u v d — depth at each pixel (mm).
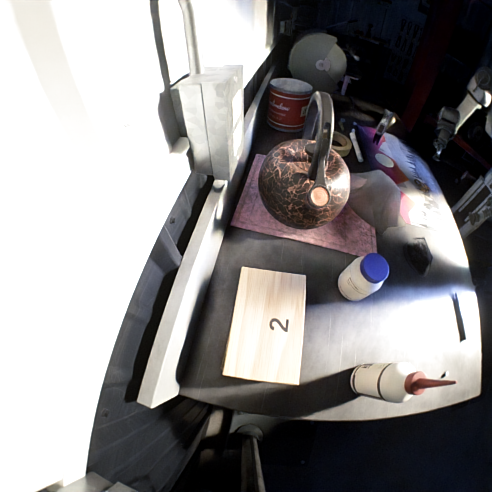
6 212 58
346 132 616
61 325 100
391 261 365
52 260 90
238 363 214
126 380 174
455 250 376
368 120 688
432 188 490
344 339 292
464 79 1829
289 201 317
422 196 467
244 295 258
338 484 588
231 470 686
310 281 346
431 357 258
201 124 186
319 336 297
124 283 142
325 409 236
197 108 171
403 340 282
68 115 77
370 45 2286
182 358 252
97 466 100
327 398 245
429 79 1426
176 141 218
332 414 230
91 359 105
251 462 469
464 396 197
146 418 201
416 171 527
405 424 740
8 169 55
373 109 764
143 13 95
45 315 87
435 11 783
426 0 1128
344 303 324
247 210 421
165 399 200
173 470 298
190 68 152
